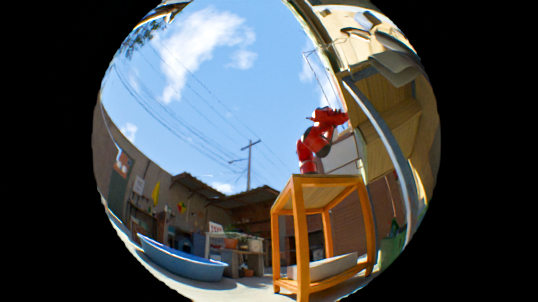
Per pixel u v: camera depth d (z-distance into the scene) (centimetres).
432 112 24.3
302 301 24.1
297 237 49.3
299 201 59.2
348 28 38.4
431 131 30.4
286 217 403.2
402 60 21.5
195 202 416.3
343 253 136.1
